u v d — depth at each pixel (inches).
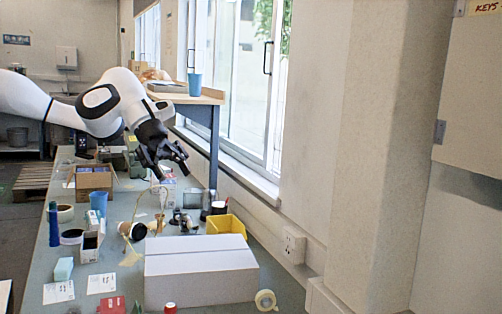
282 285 46.39
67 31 232.94
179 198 74.37
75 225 59.28
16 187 152.82
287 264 51.61
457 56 23.83
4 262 107.80
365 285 30.11
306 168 46.56
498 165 21.68
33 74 229.62
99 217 58.07
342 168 32.34
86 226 59.18
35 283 43.49
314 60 44.31
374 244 29.16
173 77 110.63
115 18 242.11
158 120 40.06
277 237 51.87
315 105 44.39
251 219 62.23
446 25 27.38
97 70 244.19
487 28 22.03
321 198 43.81
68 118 42.55
